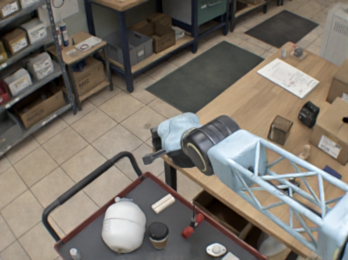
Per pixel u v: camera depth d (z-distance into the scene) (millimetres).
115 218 971
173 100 2794
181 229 1087
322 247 322
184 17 3158
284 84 1598
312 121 1347
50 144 2473
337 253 291
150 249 1034
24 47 2037
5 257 1766
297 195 1140
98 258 1008
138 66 2827
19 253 1798
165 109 2722
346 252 277
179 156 671
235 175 474
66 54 2475
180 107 2730
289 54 1818
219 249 993
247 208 1115
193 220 1040
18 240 1866
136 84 2973
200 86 2925
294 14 4086
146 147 2434
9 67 2262
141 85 2960
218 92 2858
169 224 1102
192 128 635
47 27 2482
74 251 987
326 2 4550
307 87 1582
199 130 549
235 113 1460
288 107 1484
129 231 951
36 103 2629
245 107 1488
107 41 2955
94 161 2347
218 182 1200
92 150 2422
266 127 1394
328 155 1264
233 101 1519
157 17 3192
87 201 2102
